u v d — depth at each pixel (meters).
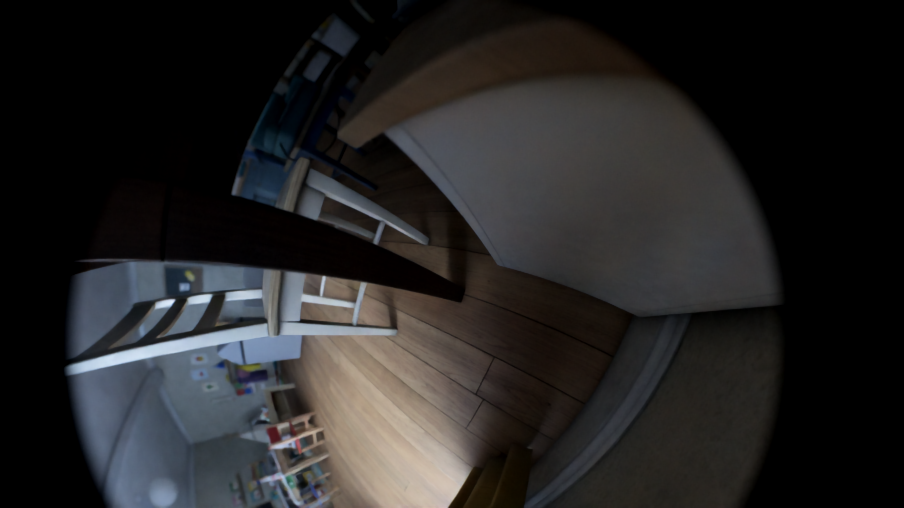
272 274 0.252
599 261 0.145
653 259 0.081
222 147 0.190
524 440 0.409
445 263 0.523
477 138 0.070
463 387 0.519
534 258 0.243
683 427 0.072
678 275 0.070
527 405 0.405
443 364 0.558
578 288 0.269
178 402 1.377
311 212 0.261
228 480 1.600
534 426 0.393
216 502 1.169
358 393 0.908
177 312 0.216
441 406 0.575
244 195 1.208
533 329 0.389
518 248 0.233
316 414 1.540
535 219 0.139
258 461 2.117
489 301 0.452
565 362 0.346
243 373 2.182
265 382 2.851
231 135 0.141
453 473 0.563
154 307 0.180
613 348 0.275
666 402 0.110
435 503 0.635
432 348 0.579
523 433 0.411
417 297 0.601
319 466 1.994
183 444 1.343
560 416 0.352
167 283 0.971
